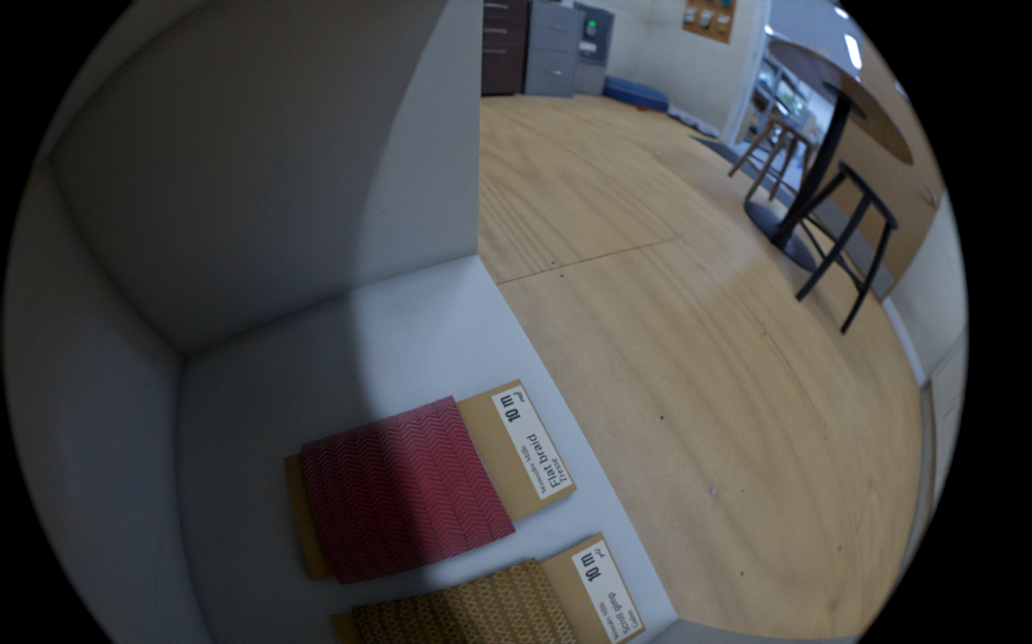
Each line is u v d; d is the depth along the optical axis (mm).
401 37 154
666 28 1404
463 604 158
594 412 375
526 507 210
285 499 208
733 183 1005
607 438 353
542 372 297
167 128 102
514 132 998
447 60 186
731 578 214
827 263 420
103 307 127
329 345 307
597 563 182
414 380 288
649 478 319
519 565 184
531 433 247
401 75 184
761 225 754
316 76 152
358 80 172
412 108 213
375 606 156
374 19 131
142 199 126
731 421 357
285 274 289
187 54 65
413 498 202
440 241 355
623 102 1810
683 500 297
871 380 371
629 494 309
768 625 134
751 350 437
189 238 190
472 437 244
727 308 498
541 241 576
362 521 187
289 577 165
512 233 588
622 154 949
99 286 120
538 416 256
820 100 2353
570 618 154
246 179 189
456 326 326
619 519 212
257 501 201
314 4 98
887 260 515
